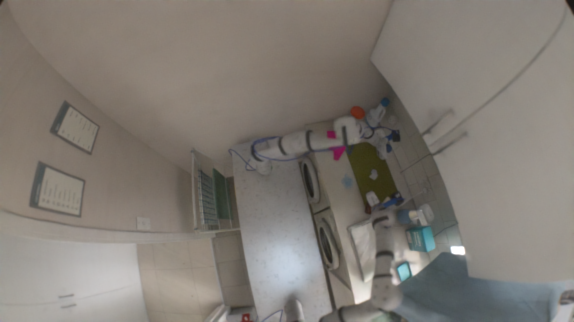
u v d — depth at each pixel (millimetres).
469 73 266
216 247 1694
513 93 156
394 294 341
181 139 998
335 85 875
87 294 678
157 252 1631
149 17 317
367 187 1015
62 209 286
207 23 421
